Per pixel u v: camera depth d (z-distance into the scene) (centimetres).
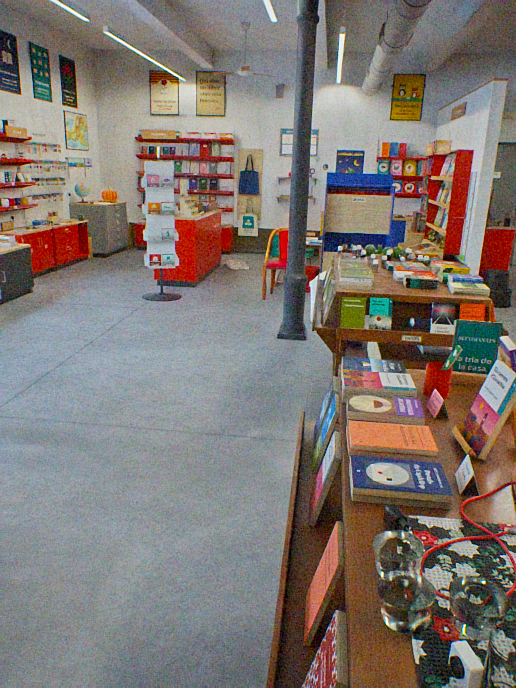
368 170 993.6
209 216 800.0
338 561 105.9
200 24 790.4
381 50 608.1
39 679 174.7
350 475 127.6
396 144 954.5
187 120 1004.5
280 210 1032.5
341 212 708.1
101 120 1022.3
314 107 973.1
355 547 105.4
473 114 710.8
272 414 368.1
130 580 217.4
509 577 98.4
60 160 895.7
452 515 116.3
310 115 478.0
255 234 1043.5
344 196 701.9
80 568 223.0
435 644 83.8
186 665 181.2
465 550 105.1
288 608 121.2
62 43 877.6
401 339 319.2
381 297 326.6
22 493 271.9
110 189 1058.2
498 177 985.7
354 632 86.0
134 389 401.6
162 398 387.7
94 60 992.8
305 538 144.4
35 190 822.2
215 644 189.6
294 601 123.2
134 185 1050.6
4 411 359.8
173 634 193.0
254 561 230.1
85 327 548.5
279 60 957.4
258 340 525.0
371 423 147.9
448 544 106.2
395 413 152.4
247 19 755.6
